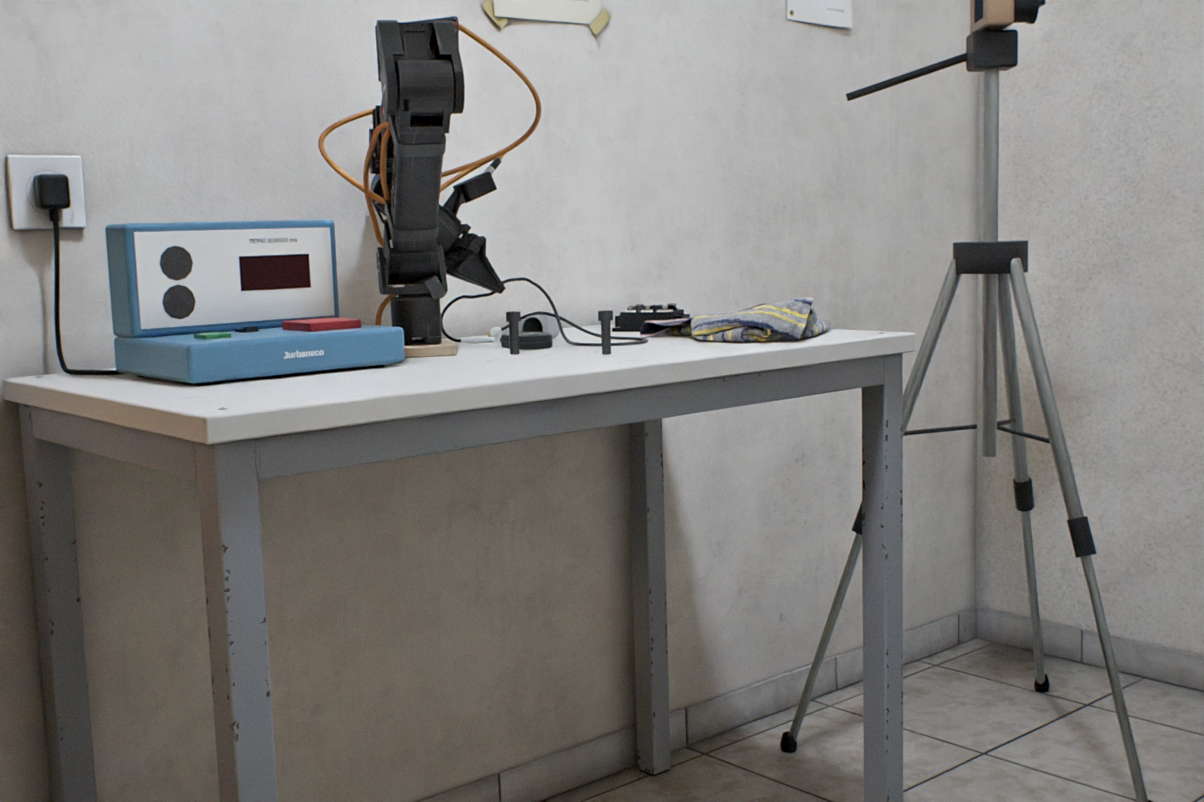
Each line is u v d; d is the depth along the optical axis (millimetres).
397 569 1946
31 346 1590
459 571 2018
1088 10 2579
